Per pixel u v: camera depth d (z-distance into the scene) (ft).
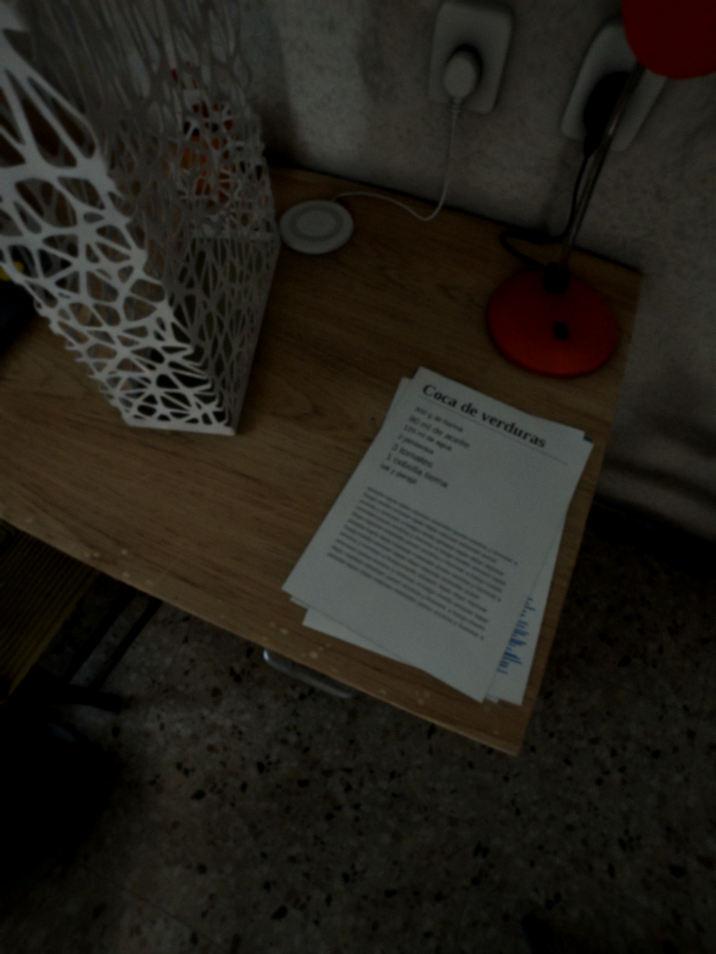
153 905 3.199
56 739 3.511
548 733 3.633
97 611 3.953
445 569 1.608
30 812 2.927
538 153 1.889
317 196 2.278
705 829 3.381
